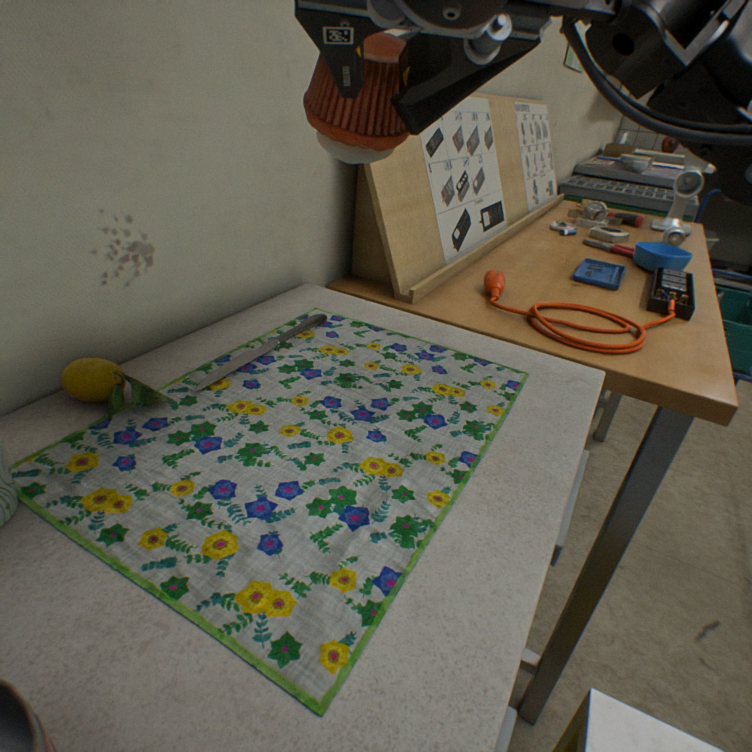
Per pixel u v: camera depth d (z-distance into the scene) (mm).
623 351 674
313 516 348
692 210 2167
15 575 290
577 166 2683
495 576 320
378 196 721
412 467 403
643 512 730
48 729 225
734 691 1166
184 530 328
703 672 1199
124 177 449
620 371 634
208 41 480
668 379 625
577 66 1928
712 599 1385
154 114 455
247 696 245
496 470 411
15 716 154
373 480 386
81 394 423
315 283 786
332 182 738
